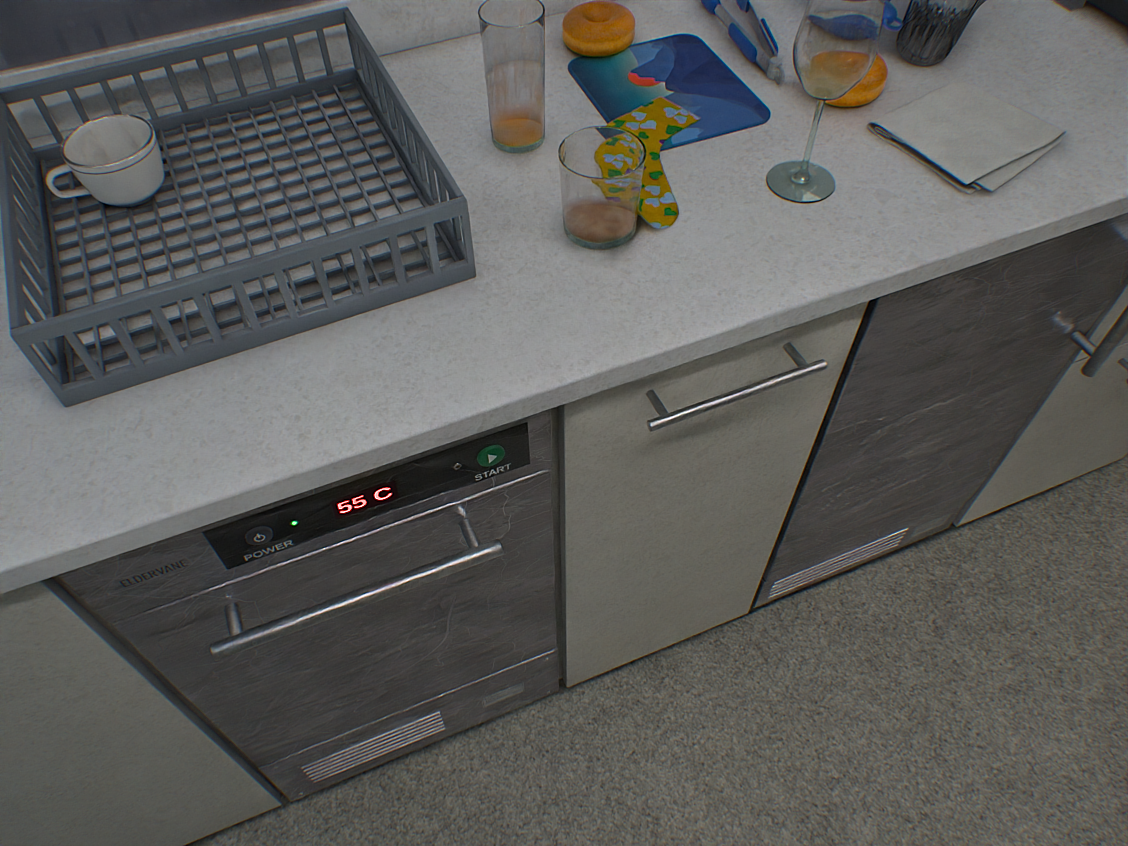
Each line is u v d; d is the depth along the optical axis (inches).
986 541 66.08
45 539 26.79
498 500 35.50
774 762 56.66
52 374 28.90
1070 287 40.90
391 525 33.94
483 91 41.31
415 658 43.84
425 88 41.63
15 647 30.51
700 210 35.39
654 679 60.36
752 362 35.04
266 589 33.86
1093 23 43.18
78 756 38.12
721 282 32.76
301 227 35.12
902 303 36.09
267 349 31.43
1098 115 38.45
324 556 33.68
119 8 37.75
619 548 43.34
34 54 37.82
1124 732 57.04
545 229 34.99
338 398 29.89
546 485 36.07
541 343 31.15
